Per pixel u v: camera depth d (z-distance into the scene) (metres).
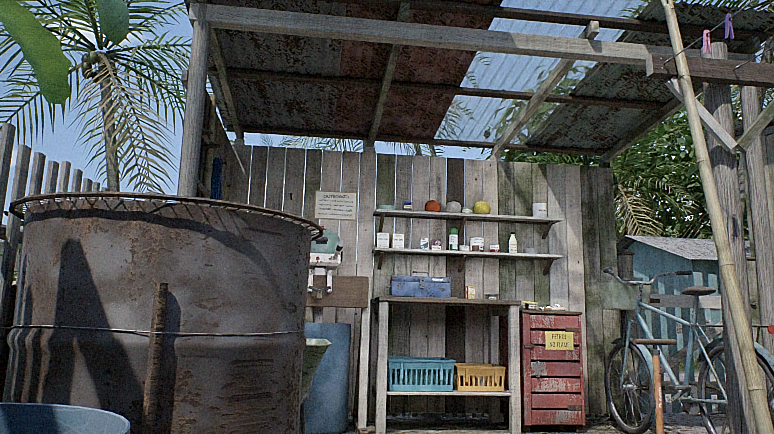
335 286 3.801
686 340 4.790
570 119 4.430
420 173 4.657
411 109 4.275
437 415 4.495
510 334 3.988
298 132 4.587
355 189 4.560
